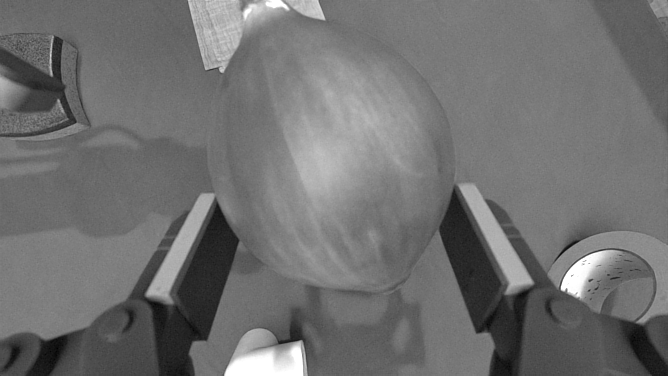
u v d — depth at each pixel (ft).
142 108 0.967
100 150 0.950
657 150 1.124
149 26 0.980
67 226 0.932
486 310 0.230
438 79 1.060
